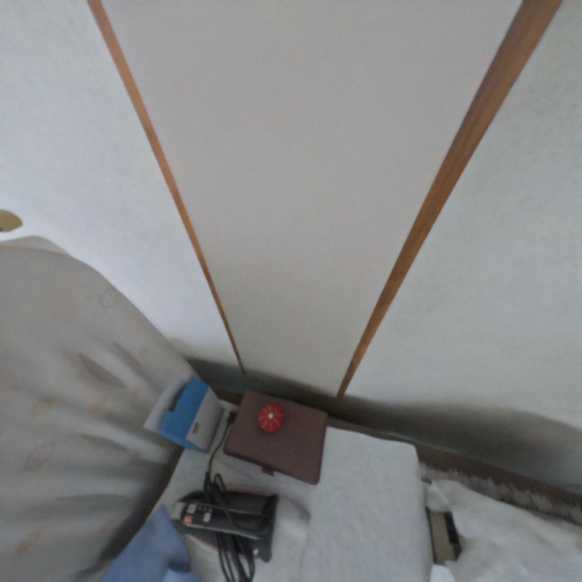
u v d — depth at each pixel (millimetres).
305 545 640
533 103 246
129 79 295
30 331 426
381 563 627
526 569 475
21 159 445
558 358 497
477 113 244
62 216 532
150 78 273
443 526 676
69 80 331
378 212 319
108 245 570
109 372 580
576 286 375
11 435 432
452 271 401
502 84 228
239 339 705
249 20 223
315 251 392
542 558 476
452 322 491
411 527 669
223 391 895
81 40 297
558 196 296
